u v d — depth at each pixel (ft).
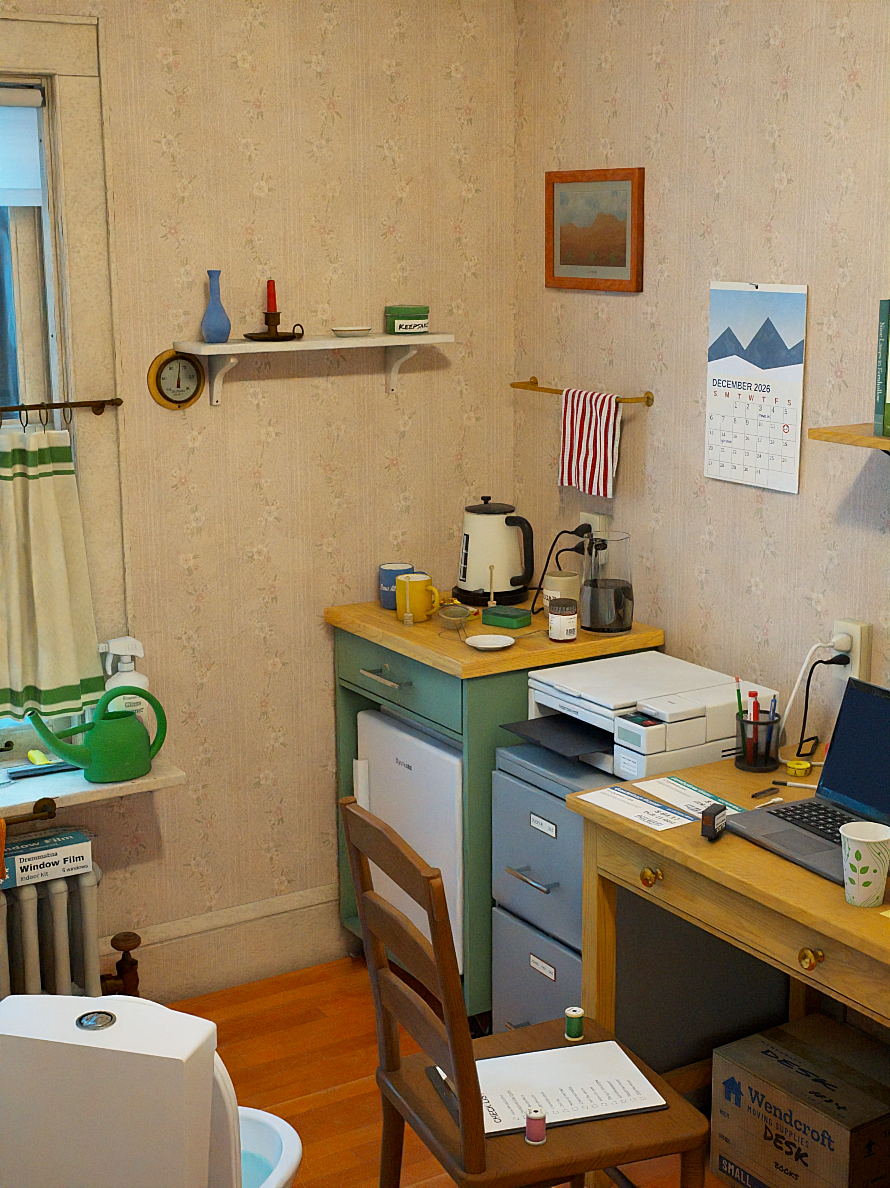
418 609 12.442
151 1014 7.588
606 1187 10.448
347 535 13.091
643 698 10.841
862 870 8.294
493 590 12.968
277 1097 11.534
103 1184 7.431
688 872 9.205
